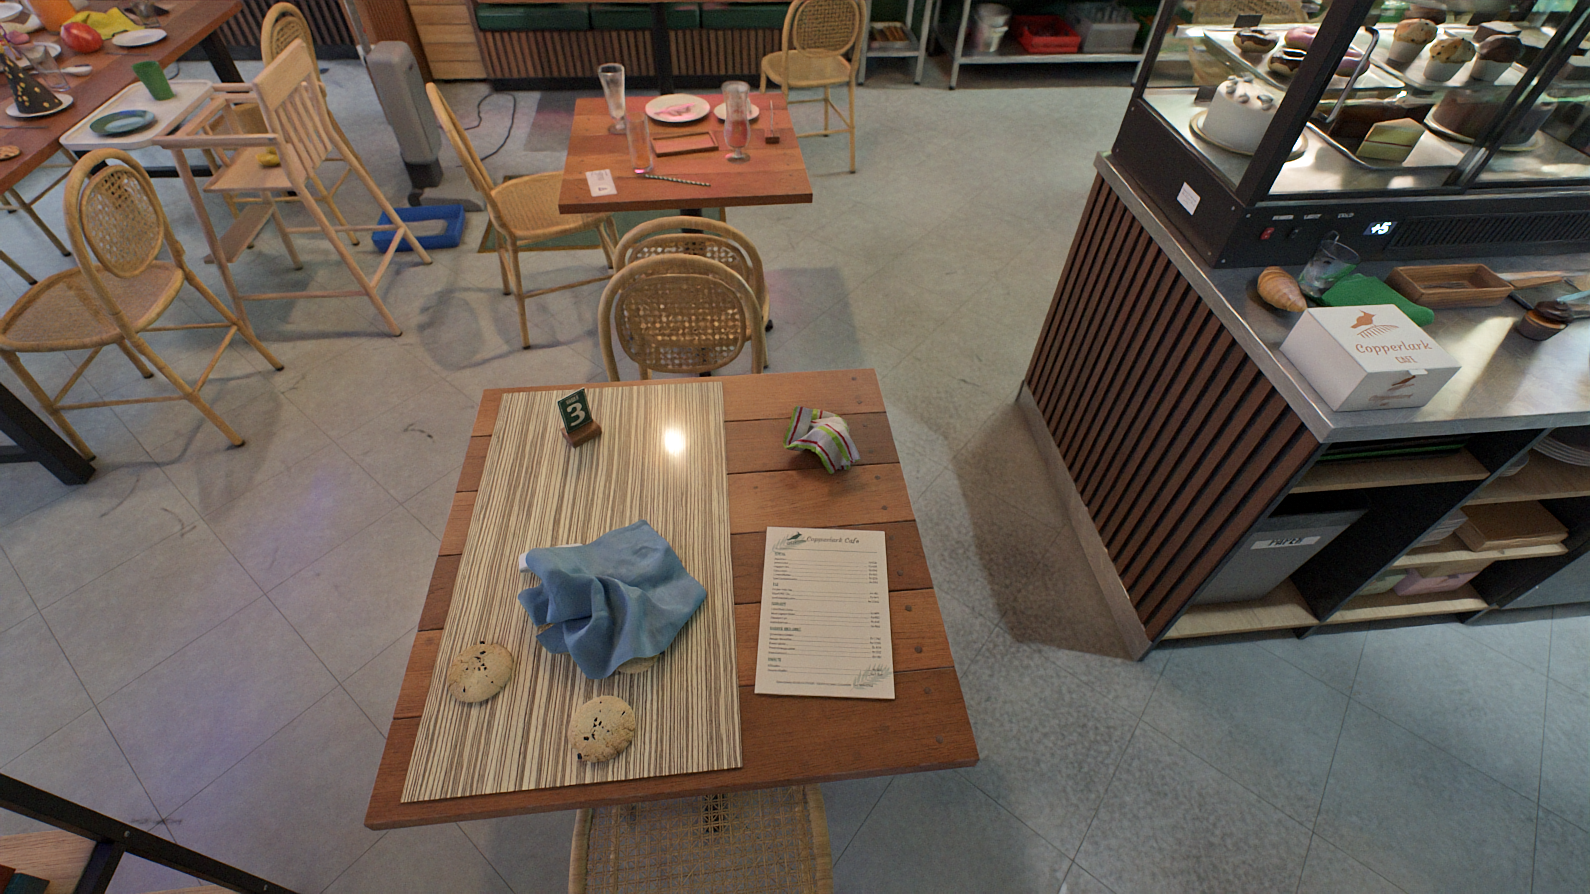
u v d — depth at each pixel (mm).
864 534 1194
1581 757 1717
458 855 1517
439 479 2210
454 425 2367
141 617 1871
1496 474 1394
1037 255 3153
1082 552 2085
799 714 989
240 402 2414
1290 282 1382
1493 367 1305
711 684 1012
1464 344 1349
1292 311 1375
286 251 3028
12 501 2112
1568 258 1565
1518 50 1358
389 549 2032
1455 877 1536
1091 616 1943
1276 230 1444
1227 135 1549
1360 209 1428
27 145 2051
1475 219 1477
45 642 1817
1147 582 1767
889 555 1171
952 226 3301
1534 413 1224
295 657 1807
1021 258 3134
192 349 2590
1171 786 1649
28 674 1760
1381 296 1412
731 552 1168
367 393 2459
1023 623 1923
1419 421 1203
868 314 2832
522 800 906
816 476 1282
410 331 2690
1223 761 1690
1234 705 1783
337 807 1574
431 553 2027
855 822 1580
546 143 3766
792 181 2020
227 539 2041
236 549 2019
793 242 3175
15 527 2051
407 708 981
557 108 4064
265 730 1683
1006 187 3567
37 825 1536
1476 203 1447
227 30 4281
